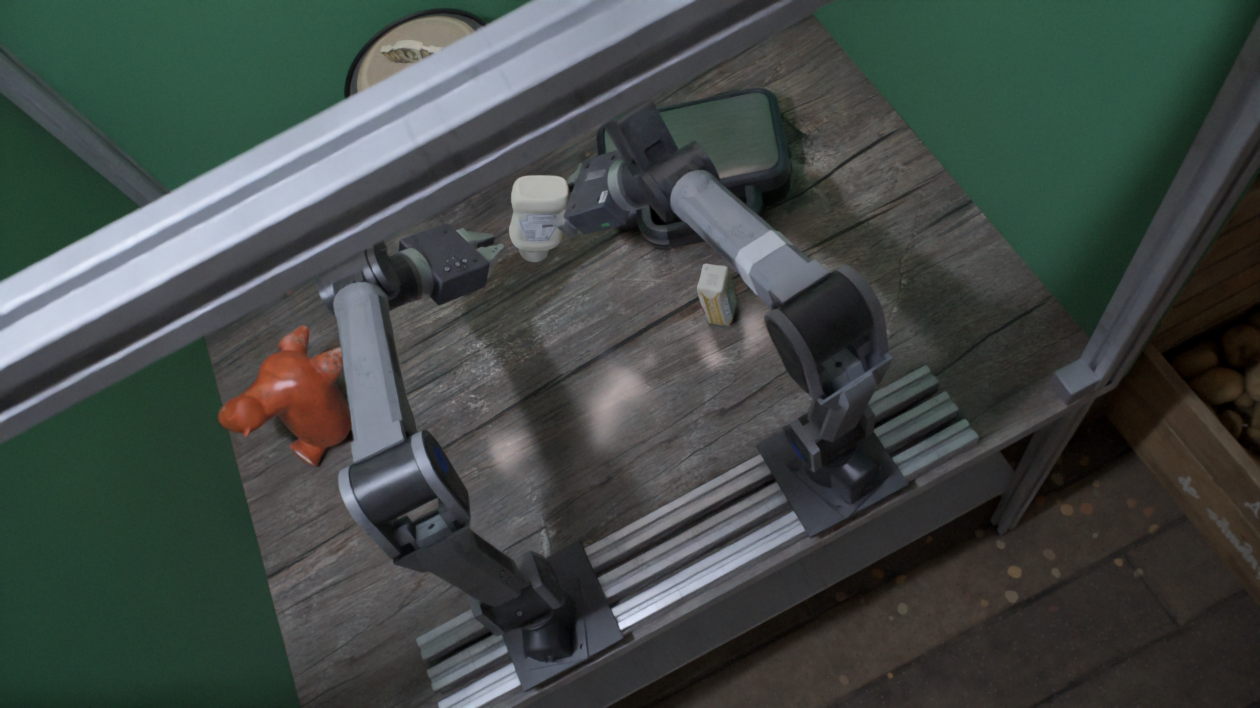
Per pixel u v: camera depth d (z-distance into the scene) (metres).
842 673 1.797
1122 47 0.841
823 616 1.851
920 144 1.354
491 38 0.357
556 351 1.336
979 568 1.826
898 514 1.678
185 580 1.088
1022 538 1.833
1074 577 1.782
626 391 1.285
